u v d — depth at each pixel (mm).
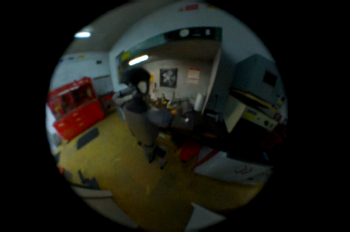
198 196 451
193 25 335
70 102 748
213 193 431
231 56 369
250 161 182
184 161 951
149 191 539
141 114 263
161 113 272
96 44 636
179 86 867
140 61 753
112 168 711
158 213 272
